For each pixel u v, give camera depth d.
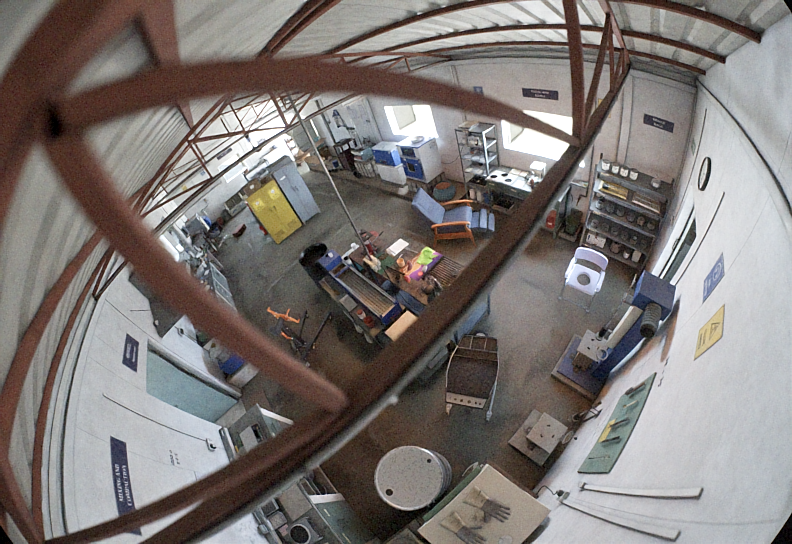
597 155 2.999
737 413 0.206
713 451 0.225
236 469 0.293
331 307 4.671
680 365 0.780
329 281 4.255
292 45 1.871
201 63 0.114
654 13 0.518
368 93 0.210
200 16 0.314
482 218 4.412
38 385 0.320
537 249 4.114
